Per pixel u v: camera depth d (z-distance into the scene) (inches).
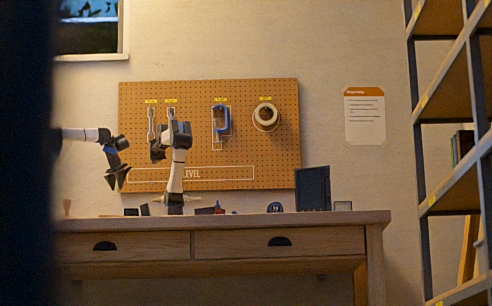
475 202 140.93
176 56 186.60
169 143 166.55
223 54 186.85
